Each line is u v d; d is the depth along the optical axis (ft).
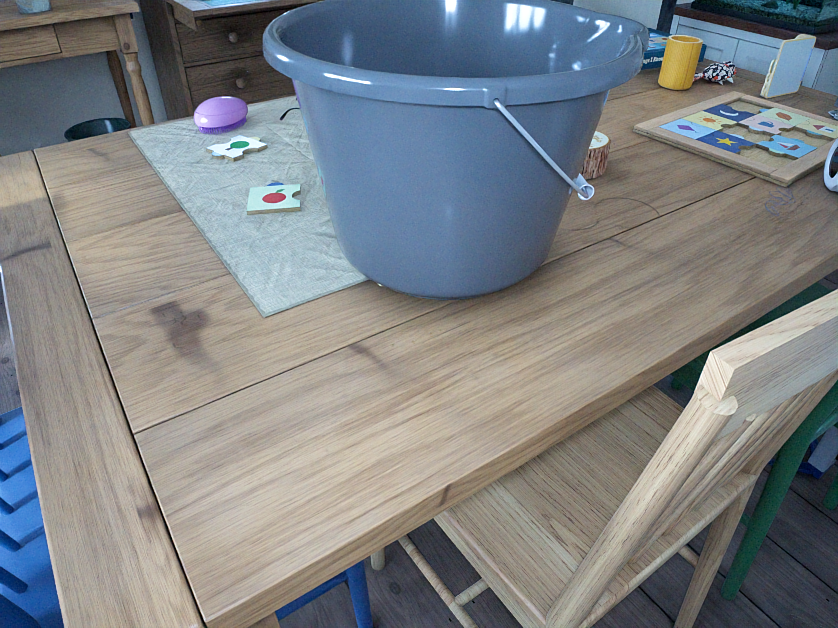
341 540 1.301
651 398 2.981
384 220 1.750
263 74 7.788
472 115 1.447
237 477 1.432
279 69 1.547
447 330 1.884
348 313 1.951
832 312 1.275
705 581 3.088
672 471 1.316
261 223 2.417
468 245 1.766
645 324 1.912
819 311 1.278
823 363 1.401
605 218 2.475
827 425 2.866
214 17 7.088
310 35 1.966
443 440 1.529
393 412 1.605
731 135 3.159
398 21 2.200
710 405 1.180
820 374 1.438
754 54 6.349
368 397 1.649
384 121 1.498
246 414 1.596
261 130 3.248
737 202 2.608
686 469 1.299
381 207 1.718
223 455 1.485
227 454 1.487
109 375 1.719
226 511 1.356
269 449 1.501
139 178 2.778
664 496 1.381
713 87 3.982
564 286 2.080
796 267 2.189
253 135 3.191
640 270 2.164
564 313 1.957
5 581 2.075
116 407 1.611
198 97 7.468
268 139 3.143
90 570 1.233
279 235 2.339
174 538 1.299
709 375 1.192
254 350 1.802
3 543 2.229
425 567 3.110
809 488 4.294
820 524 4.052
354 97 1.488
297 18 1.887
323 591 3.017
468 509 2.469
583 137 1.684
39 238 2.336
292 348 1.811
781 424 2.217
